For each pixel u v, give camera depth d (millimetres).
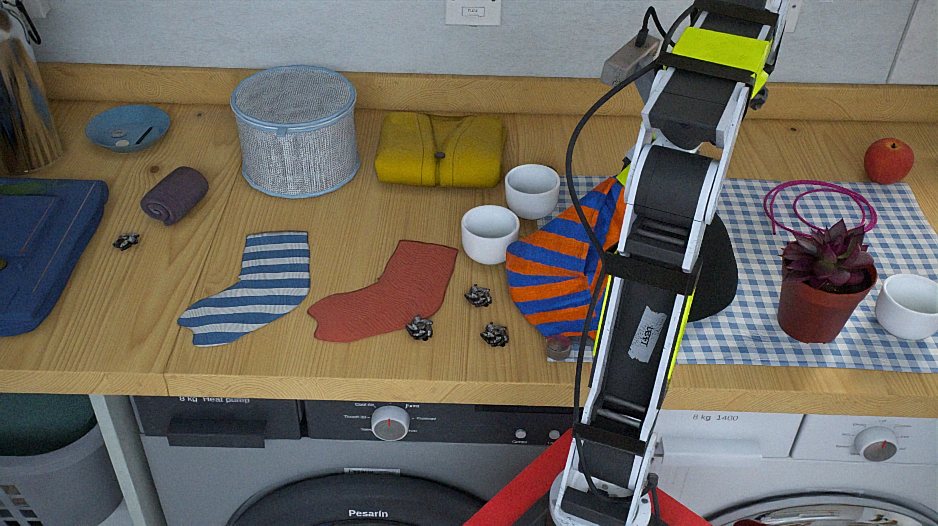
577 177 1366
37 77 1297
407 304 1138
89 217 1215
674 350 770
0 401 1479
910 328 1082
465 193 1332
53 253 1152
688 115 668
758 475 1212
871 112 1495
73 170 1357
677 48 755
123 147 1366
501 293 1164
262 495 1292
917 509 1263
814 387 1051
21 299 1080
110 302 1138
